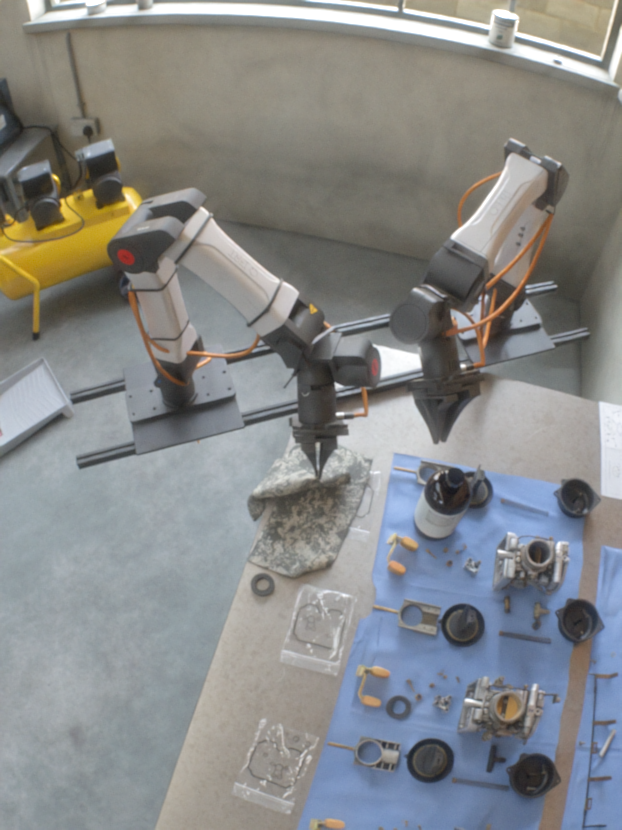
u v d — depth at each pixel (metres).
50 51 2.118
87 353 2.314
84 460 1.010
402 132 2.143
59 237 2.053
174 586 1.812
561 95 1.795
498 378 1.155
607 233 2.209
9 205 2.900
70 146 2.582
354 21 1.794
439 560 0.949
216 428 1.047
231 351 1.149
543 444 1.074
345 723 0.803
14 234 2.072
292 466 1.006
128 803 1.417
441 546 0.962
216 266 0.740
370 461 1.043
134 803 1.419
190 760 0.762
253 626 0.884
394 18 1.835
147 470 2.035
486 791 0.737
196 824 0.706
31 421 2.108
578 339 1.210
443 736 0.790
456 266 0.795
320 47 1.918
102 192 2.038
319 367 0.857
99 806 1.401
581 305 2.512
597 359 2.126
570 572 0.934
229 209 2.713
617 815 0.694
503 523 0.985
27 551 1.845
